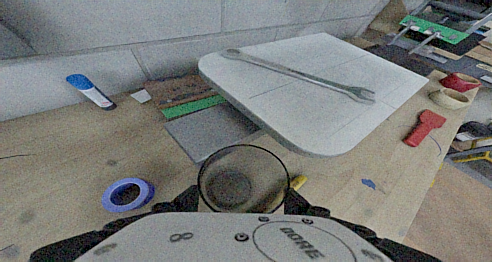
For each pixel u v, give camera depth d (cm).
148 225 6.2
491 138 152.2
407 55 46.5
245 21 37.8
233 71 21.3
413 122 44.5
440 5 47.0
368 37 97.7
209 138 18.5
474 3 41.7
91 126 29.3
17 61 22.5
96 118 30.5
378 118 19.5
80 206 21.6
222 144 18.2
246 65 22.7
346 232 6.2
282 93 19.8
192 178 26.1
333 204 26.8
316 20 53.2
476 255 102.6
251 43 45.3
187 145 17.5
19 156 24.4
